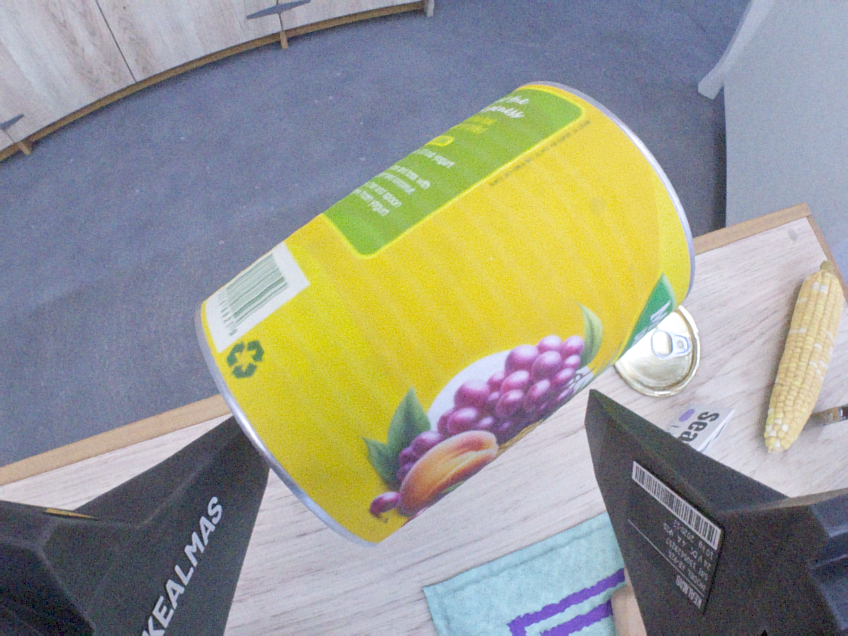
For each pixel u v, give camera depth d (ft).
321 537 1.040
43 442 3.287
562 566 1.042
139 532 0.221
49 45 3.057
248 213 3.967
